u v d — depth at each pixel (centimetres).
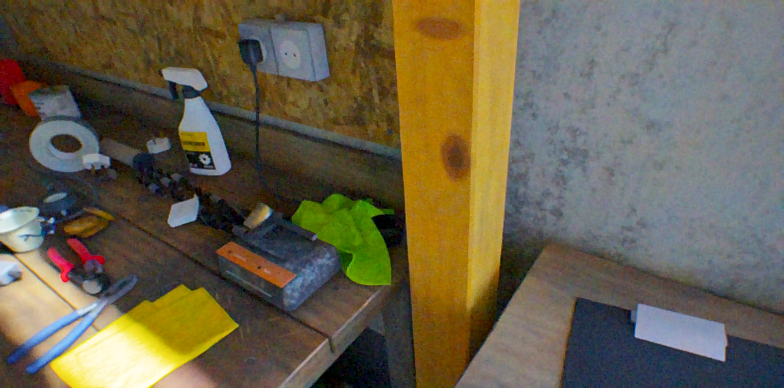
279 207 88.8
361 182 87.6
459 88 44.9
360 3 68.2
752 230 53.8
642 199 59.8
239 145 107.4
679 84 50.9
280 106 91.8
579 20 53.8
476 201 51.7
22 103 141.5
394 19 45.4
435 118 48.4
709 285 60.1
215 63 97.8
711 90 49.4
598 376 48.1
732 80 47.8
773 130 47.9
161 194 93.7
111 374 56.6
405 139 52.4
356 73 75.5
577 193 65.0
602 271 62.3
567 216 67.8
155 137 123.0
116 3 109.9
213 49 95.8
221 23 89.9
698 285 61.0
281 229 73.2
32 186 102.8
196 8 92.3
